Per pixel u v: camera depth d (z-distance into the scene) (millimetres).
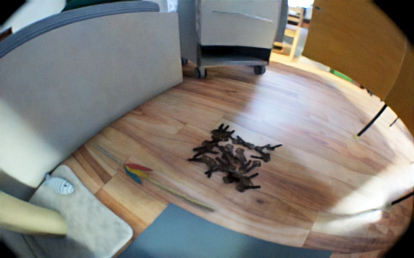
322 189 261
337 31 212
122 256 152
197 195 276
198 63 587
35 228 74
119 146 371
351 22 127
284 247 167
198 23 409
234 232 210
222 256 169
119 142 381
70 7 109
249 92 594
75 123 319
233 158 339
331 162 318
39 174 237
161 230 212
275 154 351
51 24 101
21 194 161
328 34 254
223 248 183
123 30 270
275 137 396
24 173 185
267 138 394
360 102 666
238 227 220
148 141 386
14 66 83
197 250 181
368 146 350
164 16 331
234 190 283
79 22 150
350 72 284
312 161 327
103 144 374
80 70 254
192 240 198
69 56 202
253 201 262
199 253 176
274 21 439
